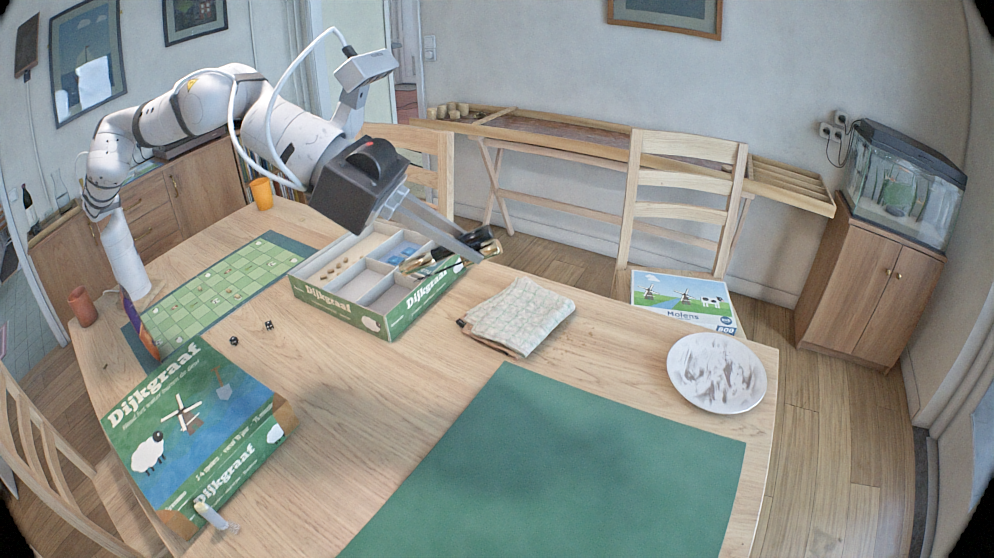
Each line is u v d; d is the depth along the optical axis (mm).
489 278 949
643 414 621
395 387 689
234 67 404
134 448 447
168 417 515
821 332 1535
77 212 1394
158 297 886
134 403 523
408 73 7339
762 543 934
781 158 1630
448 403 661
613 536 452
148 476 413
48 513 664
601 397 658
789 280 1863
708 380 664
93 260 1523
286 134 399
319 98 2999
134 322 616
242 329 801
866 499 913
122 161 475
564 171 2294
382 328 766
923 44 878
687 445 561
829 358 1577
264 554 410
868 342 1395
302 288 855
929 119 1036
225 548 402
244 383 597
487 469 554
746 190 1428
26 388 1220
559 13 1855
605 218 2033
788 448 1229
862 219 1249
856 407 1299
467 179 2664
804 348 1660
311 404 649
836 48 1223
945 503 581
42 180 1314
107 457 718
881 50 1072
